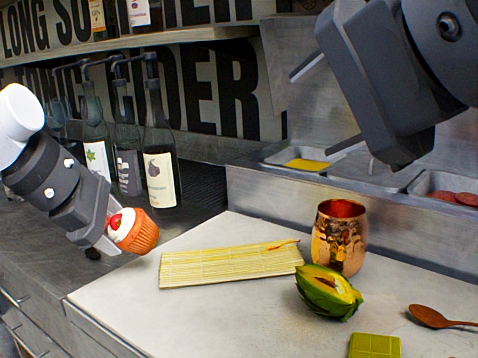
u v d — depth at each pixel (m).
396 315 0.555
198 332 0.576
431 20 0.172
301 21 0.853
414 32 0.184
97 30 1.224
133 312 0.631
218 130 1.238
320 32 0.258
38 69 1.878
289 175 0.810
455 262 0.615
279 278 0.675
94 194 0.602
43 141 0.509
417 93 0.218
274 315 0.592
